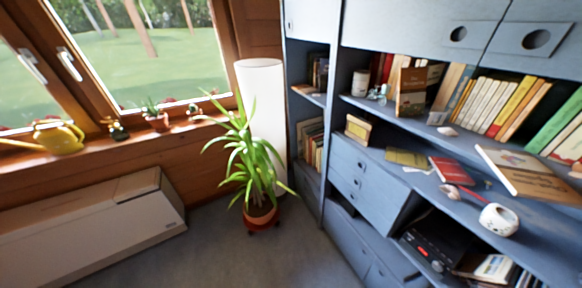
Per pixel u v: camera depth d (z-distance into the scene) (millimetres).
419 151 833
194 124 1296
